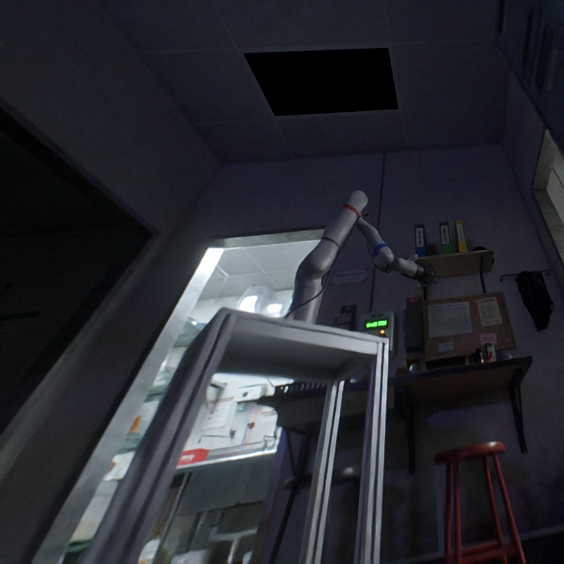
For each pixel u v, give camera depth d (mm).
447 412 1597
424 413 1593
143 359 1763
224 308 694
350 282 2132
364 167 3051
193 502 2767
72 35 1854
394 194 2776
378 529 673
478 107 3007
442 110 2983
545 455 1477
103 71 2014
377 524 677
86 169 1857
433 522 1314
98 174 1921
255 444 3478
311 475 1034
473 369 1352
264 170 3003
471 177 2952
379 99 2808
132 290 2062
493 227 2506
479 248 2037
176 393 752
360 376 1714
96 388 1660
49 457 1454
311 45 2410
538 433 1538
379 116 2937
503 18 1181
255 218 2552
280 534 994
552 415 1592
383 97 2799
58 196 2716
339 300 2037
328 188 2825
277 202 2689
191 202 2633
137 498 473
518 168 2835
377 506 696
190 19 2188
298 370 972
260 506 3131
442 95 2872
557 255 2079
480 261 2070
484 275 2184
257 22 2258
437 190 2819
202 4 2136
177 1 2105
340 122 2926
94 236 2401
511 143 2995
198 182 2733
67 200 2682
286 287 4828
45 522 1301
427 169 3038
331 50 2456
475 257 2041
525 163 2606
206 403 3762
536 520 1321
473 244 2380
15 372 1712
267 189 2807
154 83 2385
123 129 2109
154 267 2205
